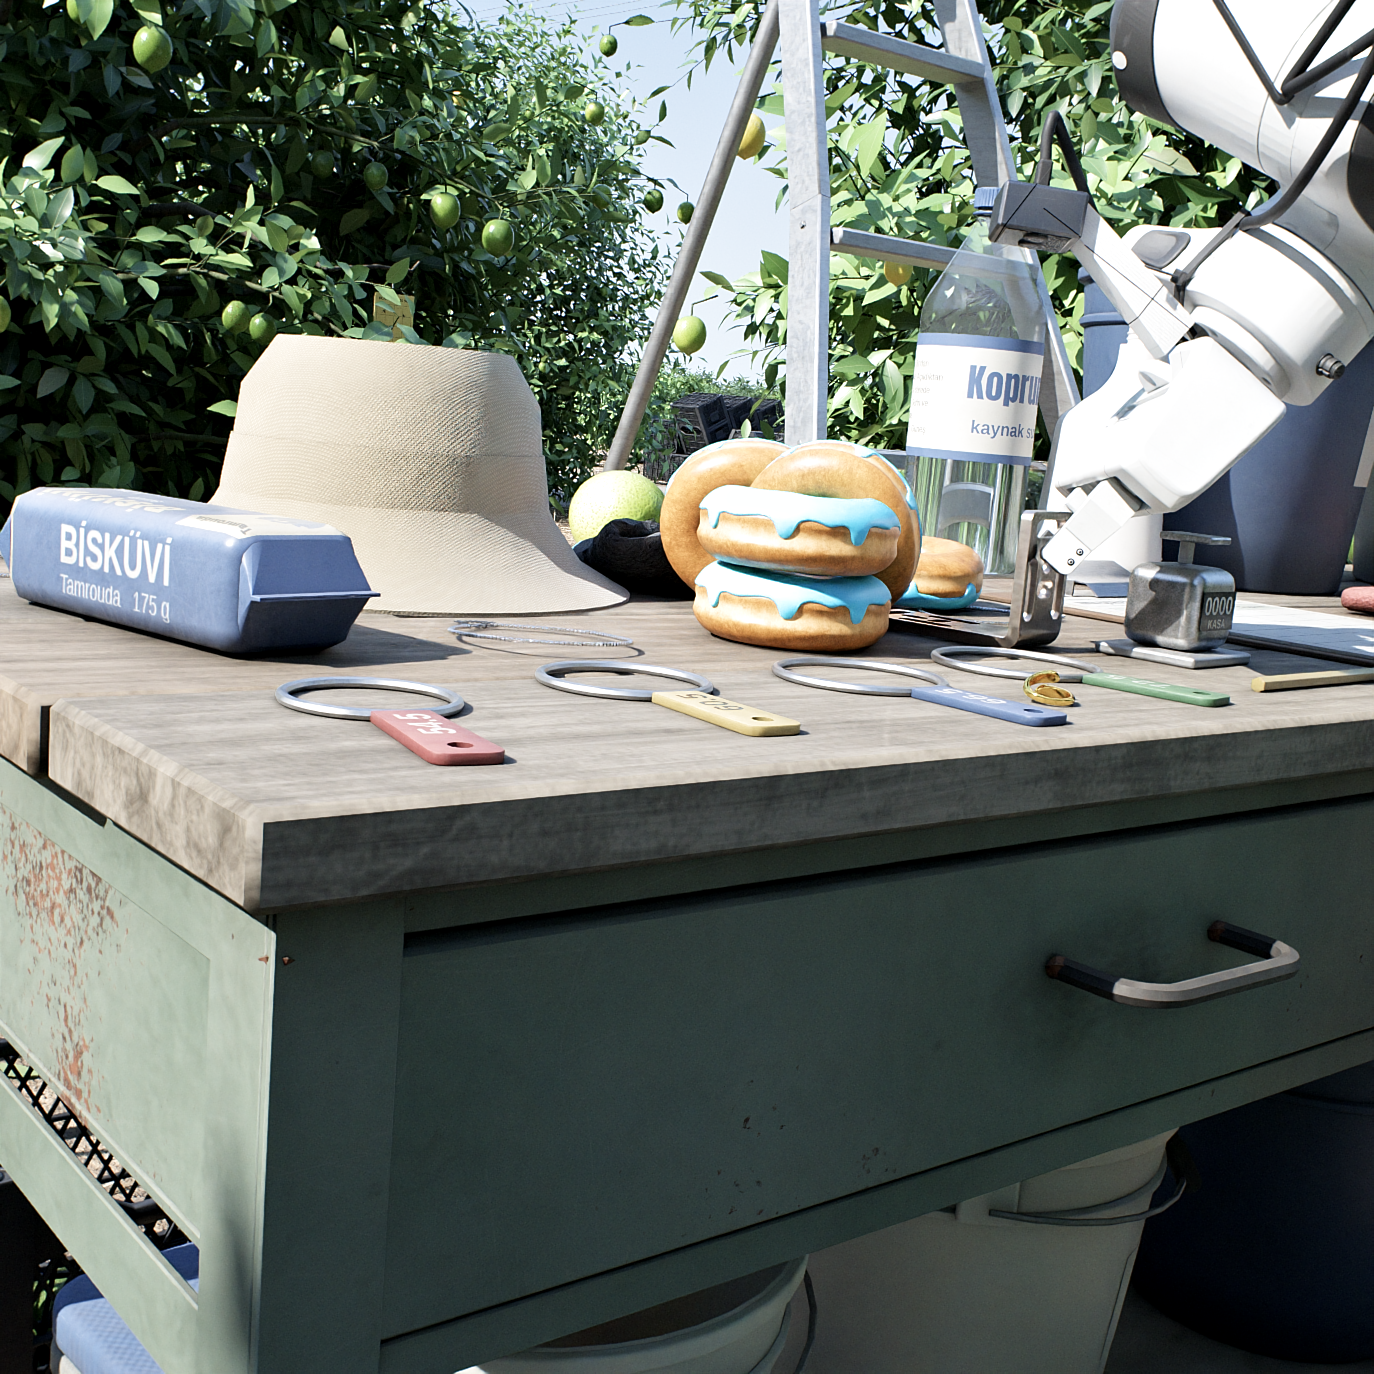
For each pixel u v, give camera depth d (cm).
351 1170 47.1
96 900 58.6
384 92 526.5
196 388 434.2
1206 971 73.2
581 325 1192.9
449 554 82.4
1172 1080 73.1
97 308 392.8
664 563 94.0
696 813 50.2
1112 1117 71.4
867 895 58.5
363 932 45.9
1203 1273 123.5
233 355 406.6
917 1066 61.9
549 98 1129.4
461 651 69.3
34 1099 153.1
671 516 89.5
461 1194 49.7
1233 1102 77.6
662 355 273.9
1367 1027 83.7
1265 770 69.6
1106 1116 71.2
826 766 53.4
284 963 44.5
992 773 58.5
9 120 388.6
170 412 413.2
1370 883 81.1
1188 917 71.5
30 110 407.9
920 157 300.7
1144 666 83.3
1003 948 63.9
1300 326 79.9
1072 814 65.7
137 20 402.1
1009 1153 67.3
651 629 81.2
